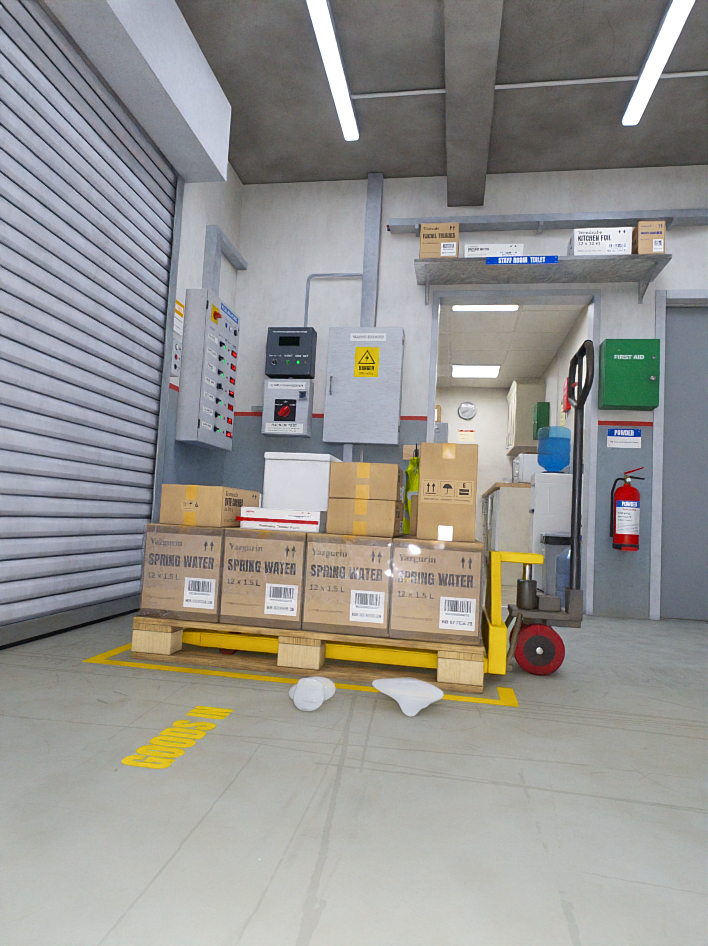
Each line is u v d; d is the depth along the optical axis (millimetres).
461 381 7844
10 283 2077
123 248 2776
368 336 4016
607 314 3897
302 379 4075
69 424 2437
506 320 5412
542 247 3999
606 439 3837
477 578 1933
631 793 1231
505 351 6382
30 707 1547
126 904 805
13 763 1214
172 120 2771
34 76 2150
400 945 755
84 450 2532
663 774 1337
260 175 4264
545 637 2162
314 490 2471
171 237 3205
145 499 3055
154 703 1631
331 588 2010
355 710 1664
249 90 3409
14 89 2069
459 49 2750
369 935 770
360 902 835
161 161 3067
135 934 749
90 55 2395
